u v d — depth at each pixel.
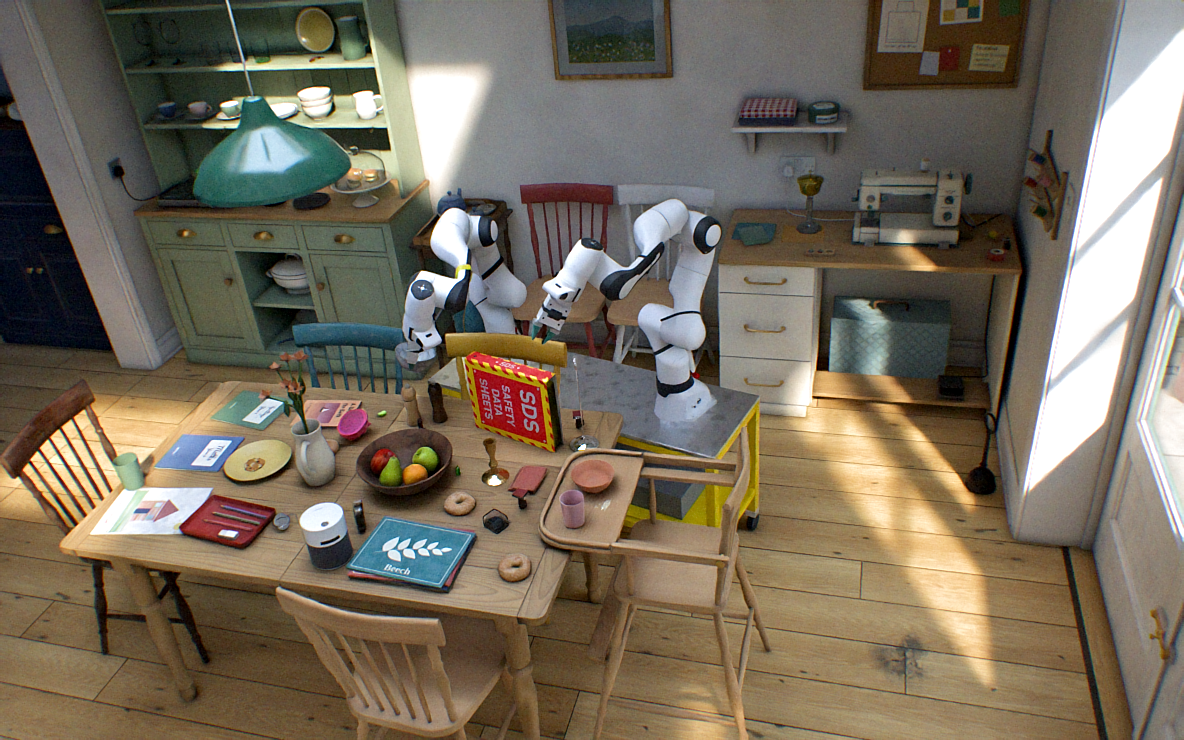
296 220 4.545
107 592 3.760
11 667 3.475
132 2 4.582
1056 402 3.177
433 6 4.304
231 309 4.974
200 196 2.357
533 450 3.000
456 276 3.027
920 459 3.945
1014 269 3.646
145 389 5.051
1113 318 2.976
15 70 4.416
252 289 4.931
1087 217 2.840
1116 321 2.979
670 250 4.612
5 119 4.878
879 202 3.870
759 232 4.084
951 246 3.837
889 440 4.070
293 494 2.933
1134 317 2.957
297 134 2.386
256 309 4.975
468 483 2.893
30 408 5.005
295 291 4.950
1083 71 2.975
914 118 3.978
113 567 2.929
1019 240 3.953
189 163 5.095
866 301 4.367
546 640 3.330
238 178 2.300
